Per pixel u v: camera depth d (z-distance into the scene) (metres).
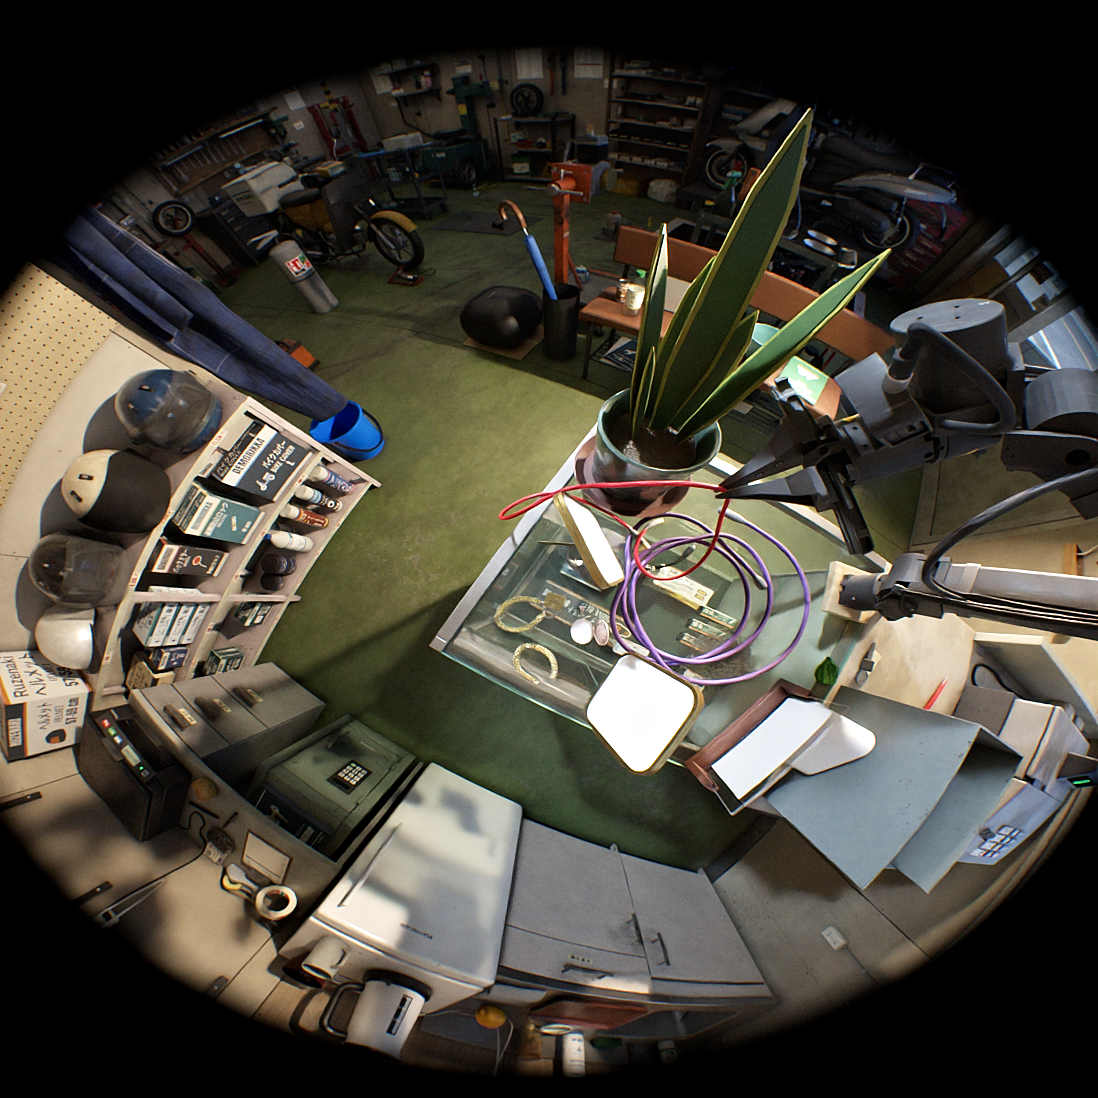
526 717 1.201
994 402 0.053
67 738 0.417
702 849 1.039
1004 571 0.157
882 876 0.431
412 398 1.469
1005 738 0.205
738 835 1.041
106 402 0.430
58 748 0.403
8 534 0.313
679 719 0.241
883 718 0.254
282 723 0.938
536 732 1.188
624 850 1.065
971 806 0.147
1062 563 0.441
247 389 0.788
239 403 0.620
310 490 1.079
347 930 0.336
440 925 0.431
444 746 1.192
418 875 0.569
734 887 0.814
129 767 0.419
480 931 0.446
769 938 0.499
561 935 0.511
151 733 0.541
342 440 1.189
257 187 0.859
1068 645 0.349
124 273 0.237
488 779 1.159
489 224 1.793
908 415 0.088
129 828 0.367
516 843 0.850
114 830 0.348
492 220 1.808
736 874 0.868
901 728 0.225
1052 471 0.067
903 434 0.105
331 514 1.288
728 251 0.111
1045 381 0.058
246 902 0.415
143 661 0.784
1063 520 0.459
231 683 0.941
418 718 1.216
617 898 0.718
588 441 0.402
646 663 0.321
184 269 1.601
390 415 1.458
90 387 0.372
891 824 0.159
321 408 1.049
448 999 0.278
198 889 0.365
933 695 0.322
